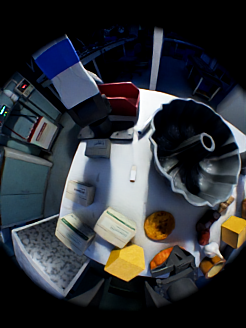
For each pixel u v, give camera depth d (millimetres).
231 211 139
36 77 530
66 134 1269
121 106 218
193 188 173
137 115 253
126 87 220
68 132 1268
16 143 727
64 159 1177
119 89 233
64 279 156
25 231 241
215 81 503
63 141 1252
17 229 207
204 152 120
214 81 513
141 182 216
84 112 124
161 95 256
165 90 1135
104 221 165
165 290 51
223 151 138
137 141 237
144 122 244
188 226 171
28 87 493
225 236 112
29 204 798
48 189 1149
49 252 246
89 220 219
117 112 248
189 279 50
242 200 130
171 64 1342
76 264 275
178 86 1119
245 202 113
